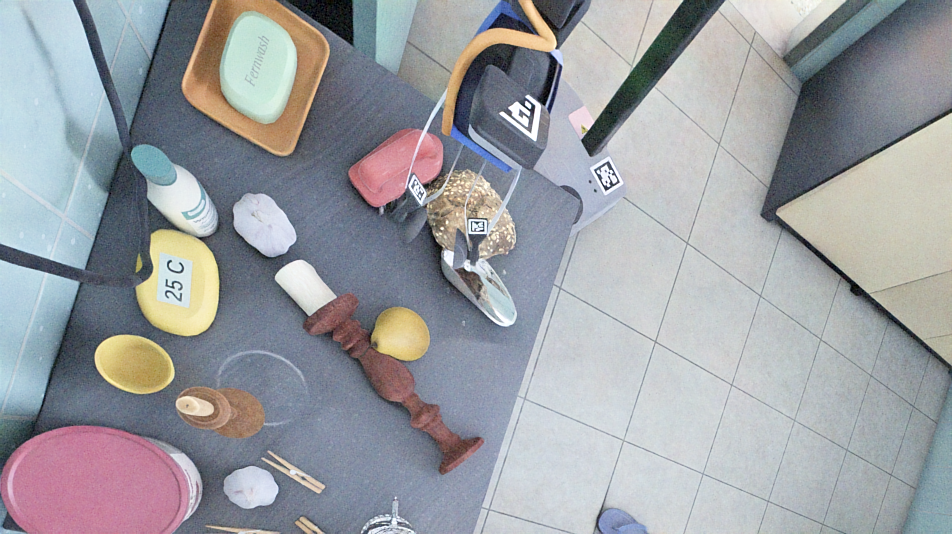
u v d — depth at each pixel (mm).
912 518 2183
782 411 1747
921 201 1296
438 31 1086
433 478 736
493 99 367
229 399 600
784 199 1482
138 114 535
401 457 711
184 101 550
